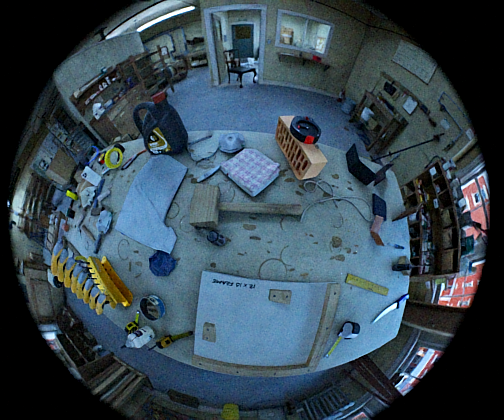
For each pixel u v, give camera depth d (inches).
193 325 12.19
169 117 14.13
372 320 10.97
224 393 23.12
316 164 14.11
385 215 16.08
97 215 16.74
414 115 23.25
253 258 15.14
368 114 57.42
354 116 70.72
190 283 14.05
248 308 12.62
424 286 20.90
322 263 14.75
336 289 12.13
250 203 16.01
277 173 18.16
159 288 13.58
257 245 15.63
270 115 73.56
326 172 19.04
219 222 16.51
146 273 14.11
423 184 27.96
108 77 24.66
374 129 58.16
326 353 10.08
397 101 31.00
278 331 11.54
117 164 19.57
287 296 12.24
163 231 15.36
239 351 10.57
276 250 15.42
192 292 13.69
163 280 13.98
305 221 16.52
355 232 15.90
